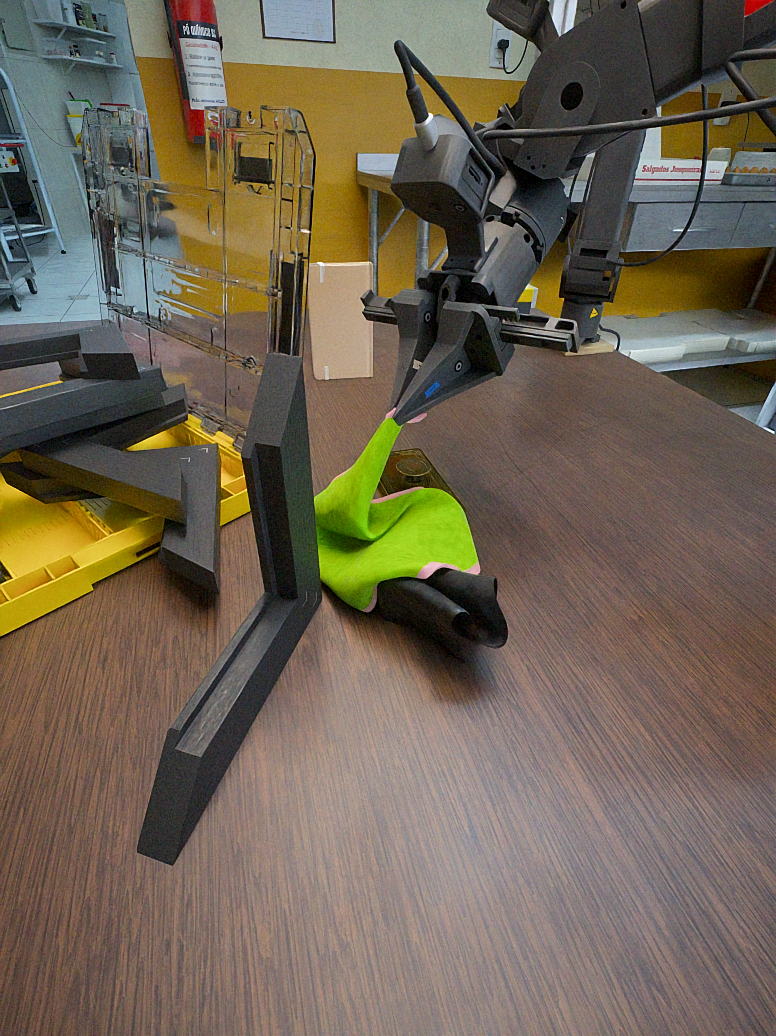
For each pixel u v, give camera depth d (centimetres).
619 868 23.6
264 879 22.9
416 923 21.8
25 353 46.6
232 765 27.0
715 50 27.1
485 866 23.5
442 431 58.2
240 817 25.0
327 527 39.9
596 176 68.1
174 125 163.0
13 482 42.4
